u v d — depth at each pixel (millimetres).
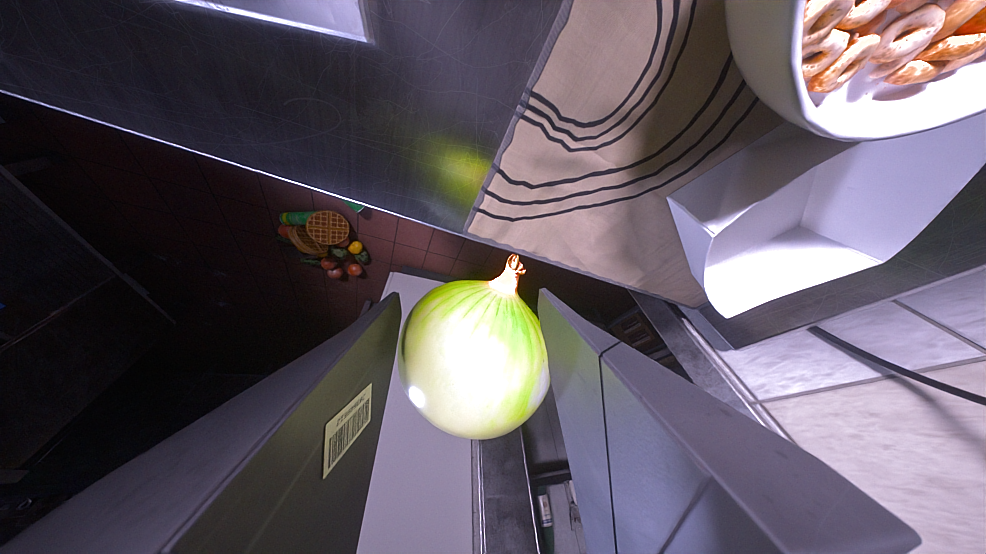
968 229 161
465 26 84
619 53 94
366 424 63
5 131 730
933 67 67
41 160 758
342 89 94
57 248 830
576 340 65
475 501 732
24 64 80
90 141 772
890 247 147
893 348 190
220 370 2256
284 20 73
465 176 128
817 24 58
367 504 661
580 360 63
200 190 932
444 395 70
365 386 63
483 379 69
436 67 92
